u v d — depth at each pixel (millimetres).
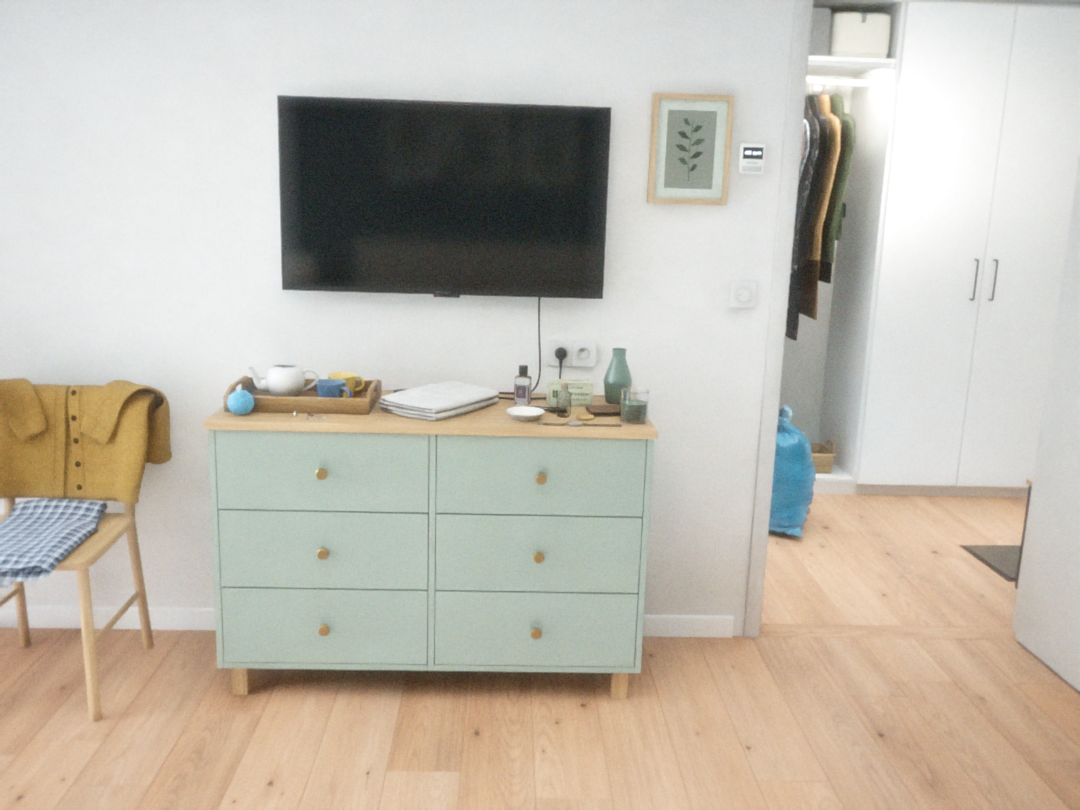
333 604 2716
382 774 2444
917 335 4717
